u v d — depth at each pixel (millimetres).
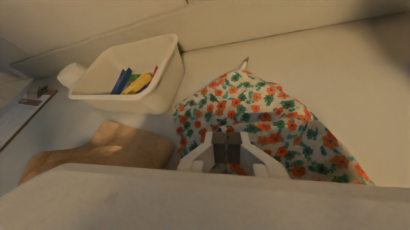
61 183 56
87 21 271
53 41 344
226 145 83
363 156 102
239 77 153
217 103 154
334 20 171
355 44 152
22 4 267
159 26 228
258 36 208
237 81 152
